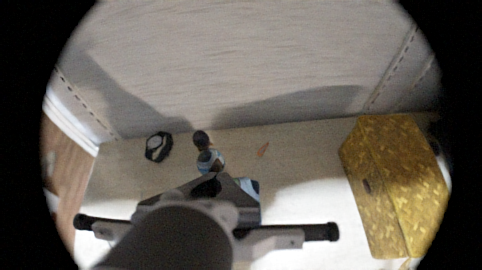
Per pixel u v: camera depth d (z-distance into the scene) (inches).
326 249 12.57
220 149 17.34
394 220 9.77
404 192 9.97
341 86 16.11
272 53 12.76
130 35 10.31
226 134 18.29
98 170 16.22
